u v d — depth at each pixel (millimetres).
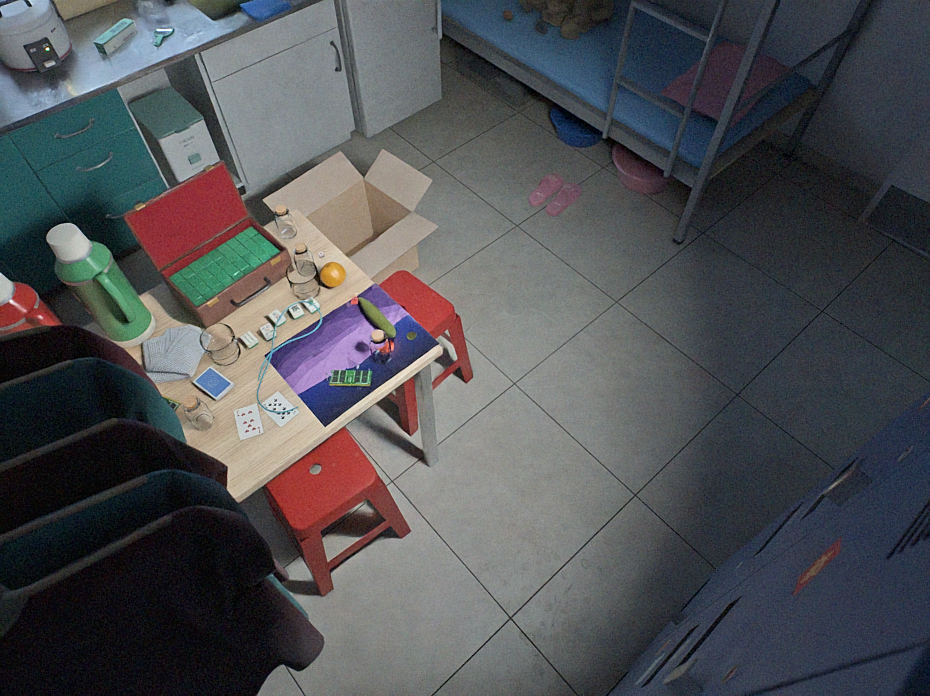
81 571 543
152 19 2498
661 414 2386
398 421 2379
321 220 2615
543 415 2388
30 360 725
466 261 2827
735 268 2790
